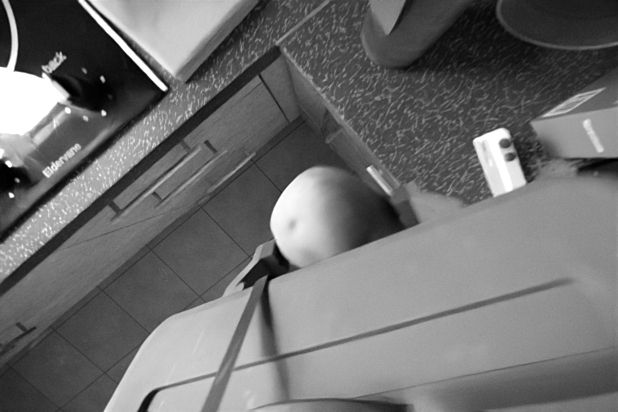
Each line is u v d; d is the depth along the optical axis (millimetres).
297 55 304
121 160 315
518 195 86
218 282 1291
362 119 316
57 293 756
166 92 305
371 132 319
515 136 325
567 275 61
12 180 308
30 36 287
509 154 284
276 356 84
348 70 308
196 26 285
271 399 76
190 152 421
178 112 309
